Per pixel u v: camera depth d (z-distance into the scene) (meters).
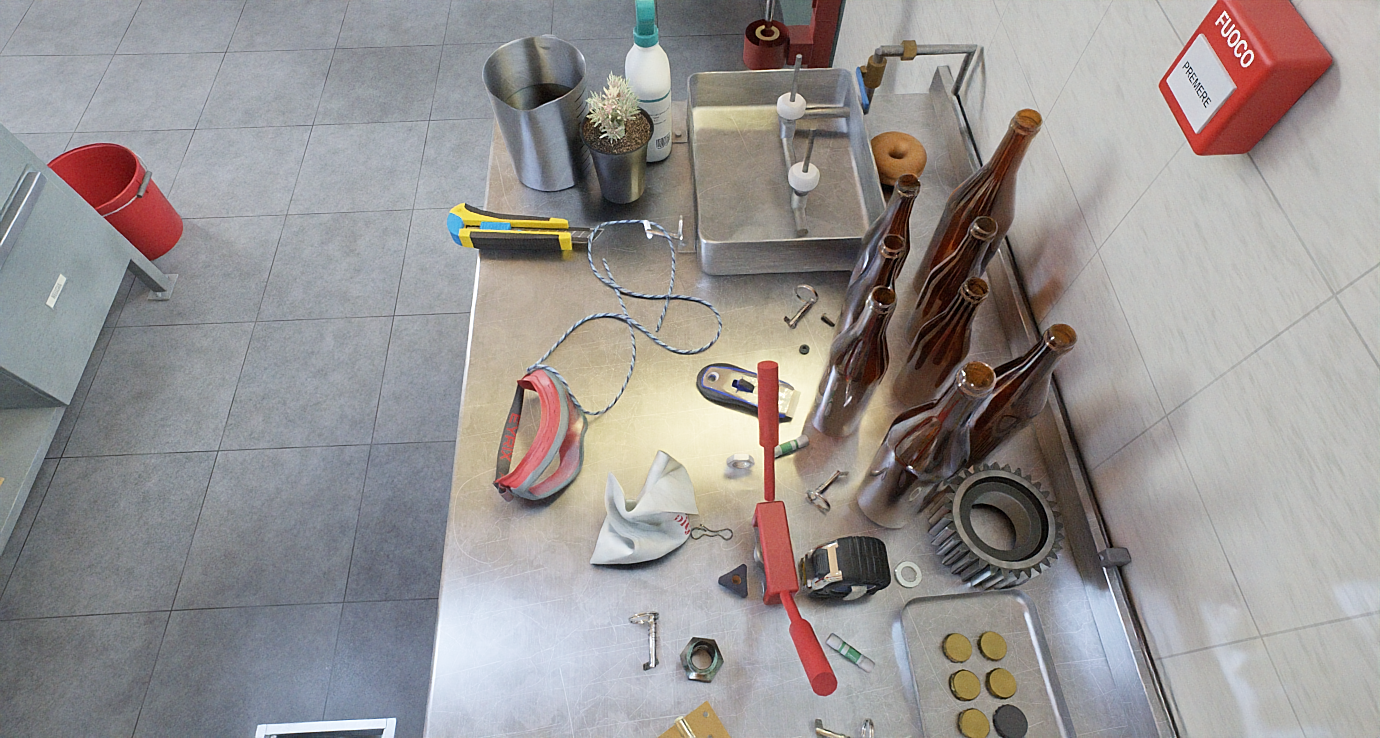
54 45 2.662
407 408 1.924
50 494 1.814
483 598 0.804
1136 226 0.720
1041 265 0.905
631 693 0.756
